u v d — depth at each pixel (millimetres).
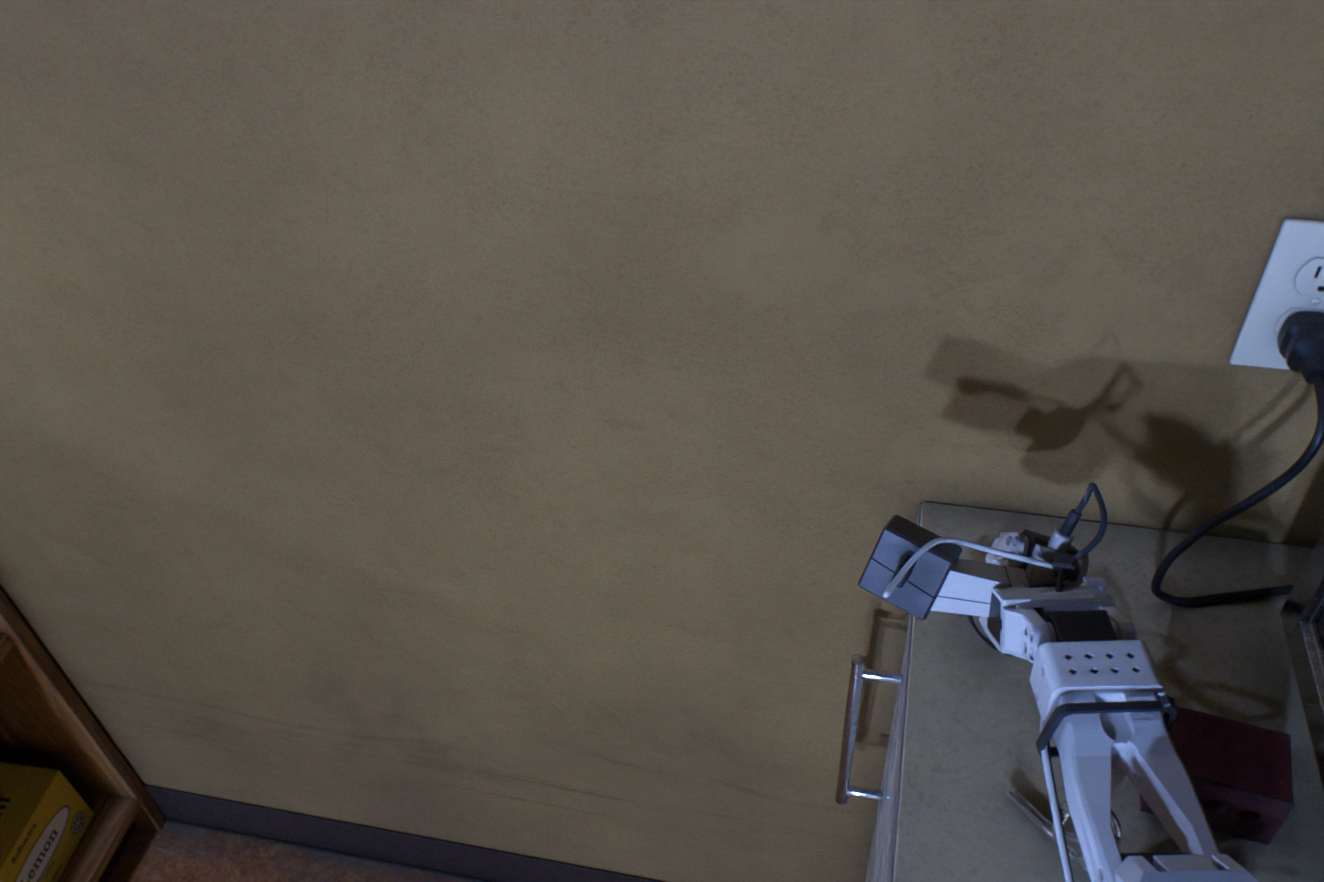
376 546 1145
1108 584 866
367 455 1048
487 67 744
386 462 1049
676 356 884
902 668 1002
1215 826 720
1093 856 507
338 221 861
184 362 1011
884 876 889
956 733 783
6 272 979
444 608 1197
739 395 899
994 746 775
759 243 795
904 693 818
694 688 1202
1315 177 679
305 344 962
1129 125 681
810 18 677
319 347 961
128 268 944
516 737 1356
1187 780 525
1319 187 683
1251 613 840
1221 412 812
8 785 1559
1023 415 852
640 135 756
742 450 940
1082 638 583
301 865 1692
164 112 825
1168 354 788
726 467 958
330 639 1289
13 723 1578
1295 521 868
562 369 920
